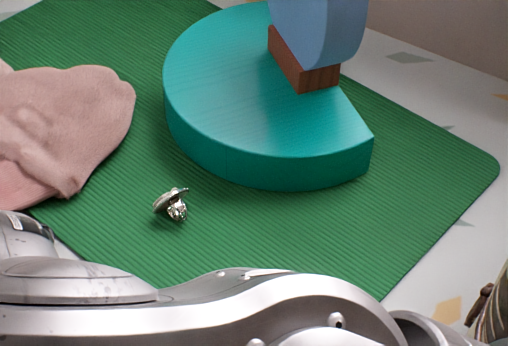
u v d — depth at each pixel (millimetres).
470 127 557
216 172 512
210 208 496
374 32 634
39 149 512
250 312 152
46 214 490
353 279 460
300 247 476
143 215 491
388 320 167
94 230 482
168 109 526
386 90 584
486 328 333
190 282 185
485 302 368
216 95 520
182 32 625
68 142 515
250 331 151
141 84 579
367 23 774
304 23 486
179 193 480
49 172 492
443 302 453
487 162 530
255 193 506
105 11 643
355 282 458
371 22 771
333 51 476
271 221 490
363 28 468
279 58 538
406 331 201
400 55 614
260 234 482
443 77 596
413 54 615
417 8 730
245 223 488
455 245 482
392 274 463
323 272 463
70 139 517
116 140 523
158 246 474
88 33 621
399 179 517
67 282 144
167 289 182
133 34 622
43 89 545
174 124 523
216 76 534
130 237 478
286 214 494
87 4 649
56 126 524
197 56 549
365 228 487
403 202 503
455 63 608
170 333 140
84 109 537
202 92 522
